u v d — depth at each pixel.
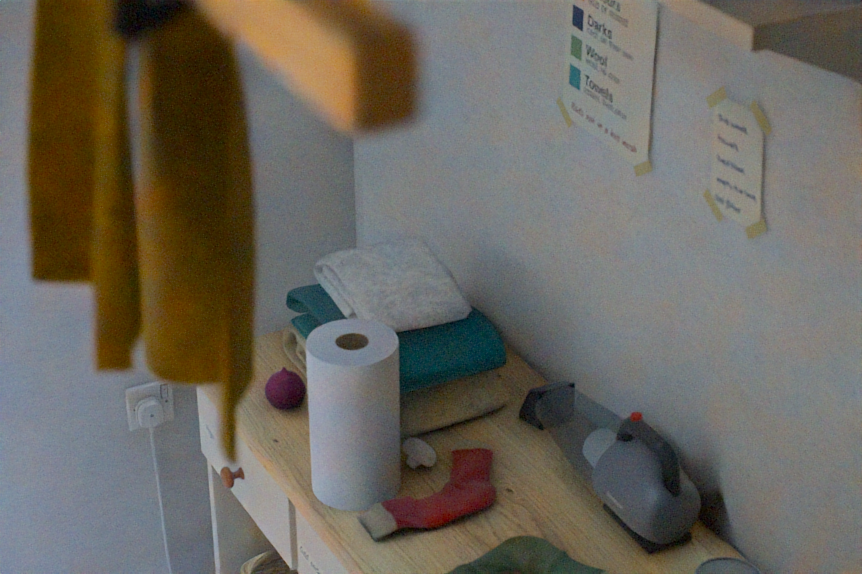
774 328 2.264
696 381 2.452
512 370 2.847
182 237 1.014
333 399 2.447
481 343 2.688
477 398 2.725
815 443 2.243
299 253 3.334
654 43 2.344
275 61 0.513
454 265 3.035
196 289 1.033
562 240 2.690
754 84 2.183
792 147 2.146
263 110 3.169
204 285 1.030
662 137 2.388
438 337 2.682
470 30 2.790
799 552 2.329
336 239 3.359
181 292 1.038
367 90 0.473
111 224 0.875
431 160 3.019
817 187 2.122
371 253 2.766
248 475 2.757
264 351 2.900
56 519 3.328
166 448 3.378
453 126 2.918
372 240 3.315
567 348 2.754
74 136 0.944
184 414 3.364
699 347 2.426
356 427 2.463
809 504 2.285
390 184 3.186
